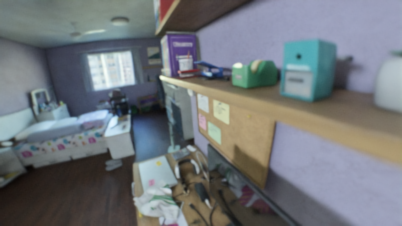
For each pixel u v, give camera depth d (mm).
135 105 4699
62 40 2817
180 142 2642
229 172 442
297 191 394
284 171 441
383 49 185
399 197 202
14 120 1958
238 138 646
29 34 2037
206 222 582
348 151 253
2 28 1782
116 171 1892
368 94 194
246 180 370
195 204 692
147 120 3876
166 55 824
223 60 663
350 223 260
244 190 377
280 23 362
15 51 2225
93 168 1933
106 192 1501
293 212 410
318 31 274
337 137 113
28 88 2405
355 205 247
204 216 619
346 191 259
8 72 2046
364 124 101
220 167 498
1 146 1616
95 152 2281
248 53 508
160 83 3593
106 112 2943
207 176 892
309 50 169
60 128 2025
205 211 646
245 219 392
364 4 193
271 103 191
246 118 571
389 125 95
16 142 1856
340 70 250
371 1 188
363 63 209
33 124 2344
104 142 2315
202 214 630
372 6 188
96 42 3738
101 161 2116
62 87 3558
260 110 209
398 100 117
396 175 198
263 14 406
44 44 2744
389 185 206
